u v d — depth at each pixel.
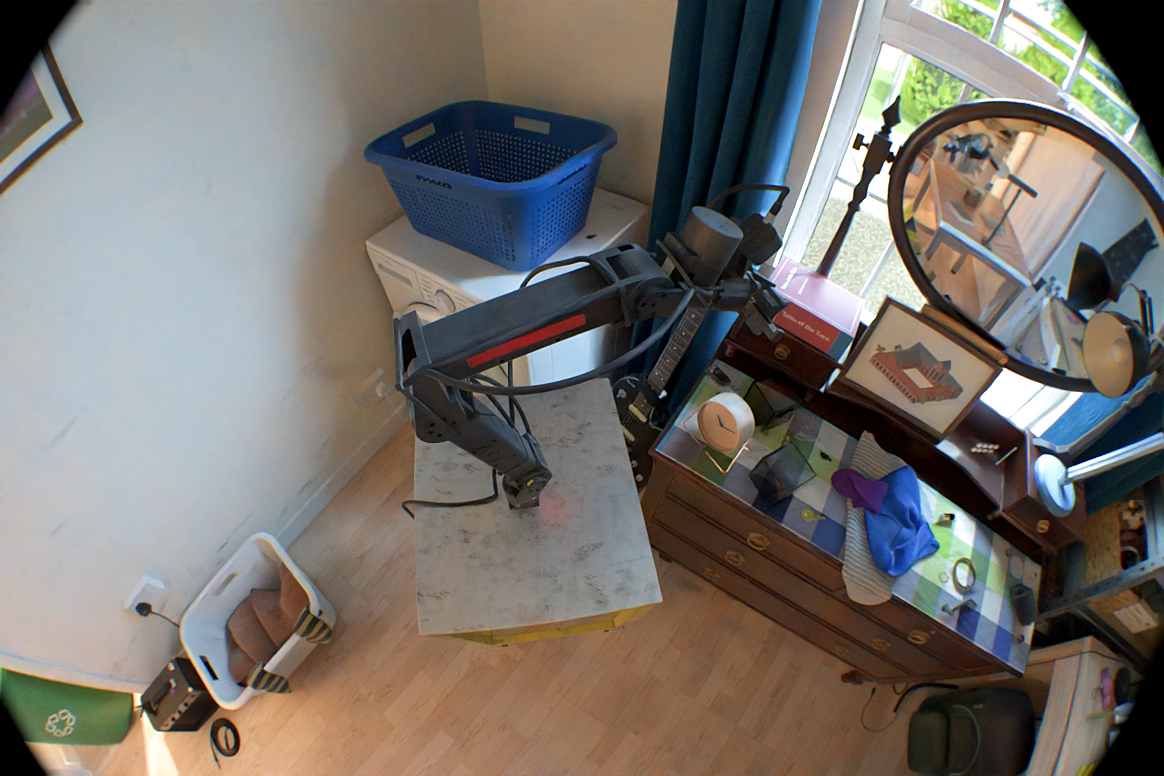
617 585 0.683
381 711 1.141
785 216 0.950
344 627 1.292
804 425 0.833
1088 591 0.532
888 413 0.780
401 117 0.997
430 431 0.445
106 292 0.565
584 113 1.067
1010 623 0.551
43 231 0.378
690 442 0.816
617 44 0.848
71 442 0.585
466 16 0.922
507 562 0.705
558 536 0.730
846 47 0.563
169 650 1.028
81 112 0.335
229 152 0.670
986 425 0.720
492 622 0.649
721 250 0.411
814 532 0.708
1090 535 0.607
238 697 0.952
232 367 0.959
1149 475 0.410
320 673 1.192
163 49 0.404
